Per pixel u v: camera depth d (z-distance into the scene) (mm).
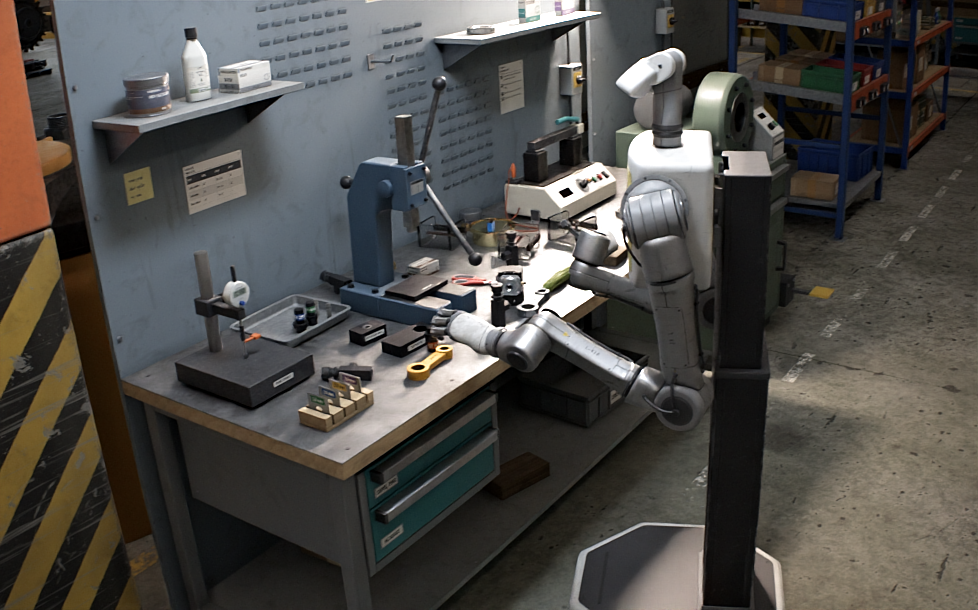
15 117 2062
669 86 2013
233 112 2491
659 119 2042
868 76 5657
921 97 7425
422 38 3046
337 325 2590
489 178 3485
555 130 3791
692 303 1935
